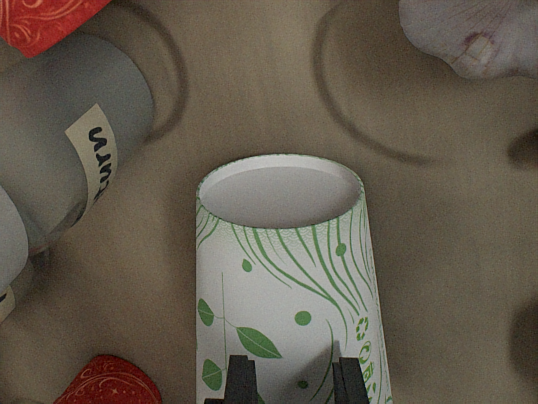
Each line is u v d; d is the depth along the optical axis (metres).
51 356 0.362
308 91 0.196
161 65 0.218
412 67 0.177
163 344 0.303
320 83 0.193
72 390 0.313
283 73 0.197
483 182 0.184
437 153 0.187
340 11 0.179
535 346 0.205
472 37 0.128
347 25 0.180
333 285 0.170
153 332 0.302
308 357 0.174
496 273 0.198
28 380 0.392
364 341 0.180
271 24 0.191
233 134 0.219
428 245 0.204
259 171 0.212
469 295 0.207
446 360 0.225
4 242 0.159
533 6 0.115
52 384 0.379
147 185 0.252
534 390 0.214
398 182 0.198
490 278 0.200
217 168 0.208
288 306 0.170
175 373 0.311
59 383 0.375
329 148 0.203
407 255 0.210
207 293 0.189
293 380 0.177
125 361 0.325
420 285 0.214
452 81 0.174
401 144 0.191
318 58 0.189
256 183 0.204
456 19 0.128
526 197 0.181
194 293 0.273
